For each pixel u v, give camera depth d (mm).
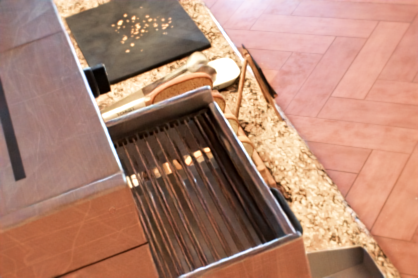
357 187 3017
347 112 3338
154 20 2132
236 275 925
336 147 3198
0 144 919
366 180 3034
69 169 862
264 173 1529
